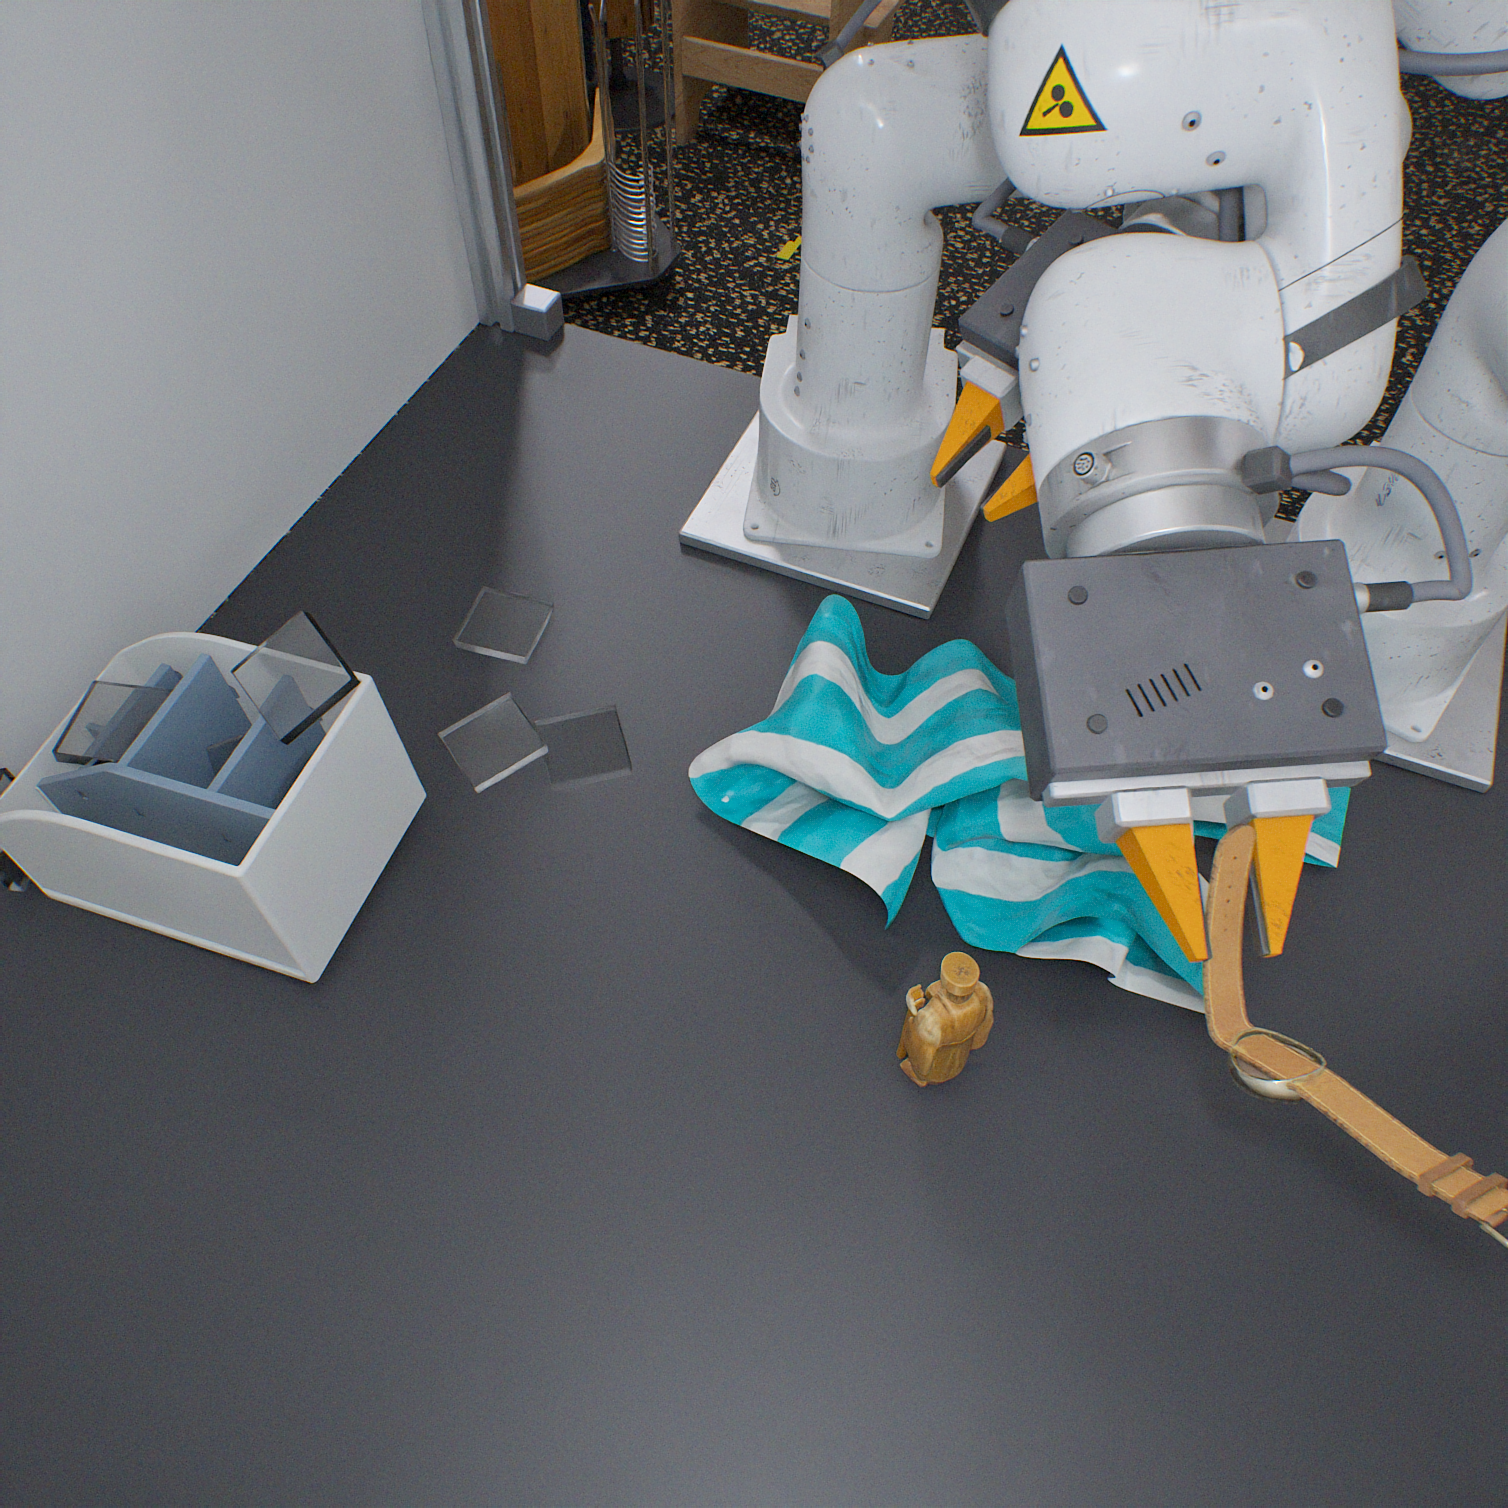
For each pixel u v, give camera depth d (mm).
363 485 874
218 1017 641
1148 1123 617
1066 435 425
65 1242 576
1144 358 413
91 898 664
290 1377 545
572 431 911
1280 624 406
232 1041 634
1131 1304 568
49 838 609
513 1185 594
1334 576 411
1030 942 659
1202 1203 595
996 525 861
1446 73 435
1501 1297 572
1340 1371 553
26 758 696
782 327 2340
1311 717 397
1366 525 704
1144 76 393
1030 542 852
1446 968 669
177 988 650
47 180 592
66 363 635
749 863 700
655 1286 569
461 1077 625
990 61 426
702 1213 588
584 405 928
